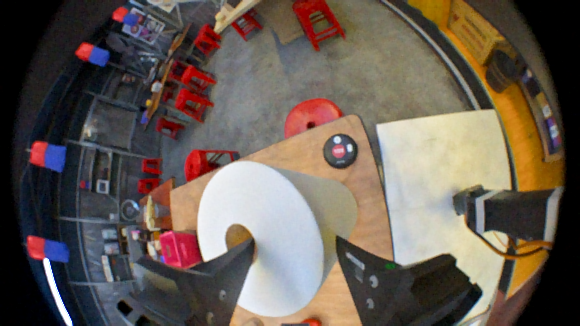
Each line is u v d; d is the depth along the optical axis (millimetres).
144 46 2056
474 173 210
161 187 866
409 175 310
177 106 1664
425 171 290
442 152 269
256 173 116
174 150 2519
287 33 1375
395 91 906
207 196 144
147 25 1634
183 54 3064
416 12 599
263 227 106
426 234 262
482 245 154
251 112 1561
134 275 1484
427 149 292
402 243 290
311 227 89
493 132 173
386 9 940
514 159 230
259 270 102
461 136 240
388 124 351
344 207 172
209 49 2558
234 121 1677
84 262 752
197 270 58
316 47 1235
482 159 197
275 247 99
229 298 64
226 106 1814
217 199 135
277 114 1387
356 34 1098
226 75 1983
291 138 381
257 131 1474
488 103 372
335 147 301
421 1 468
